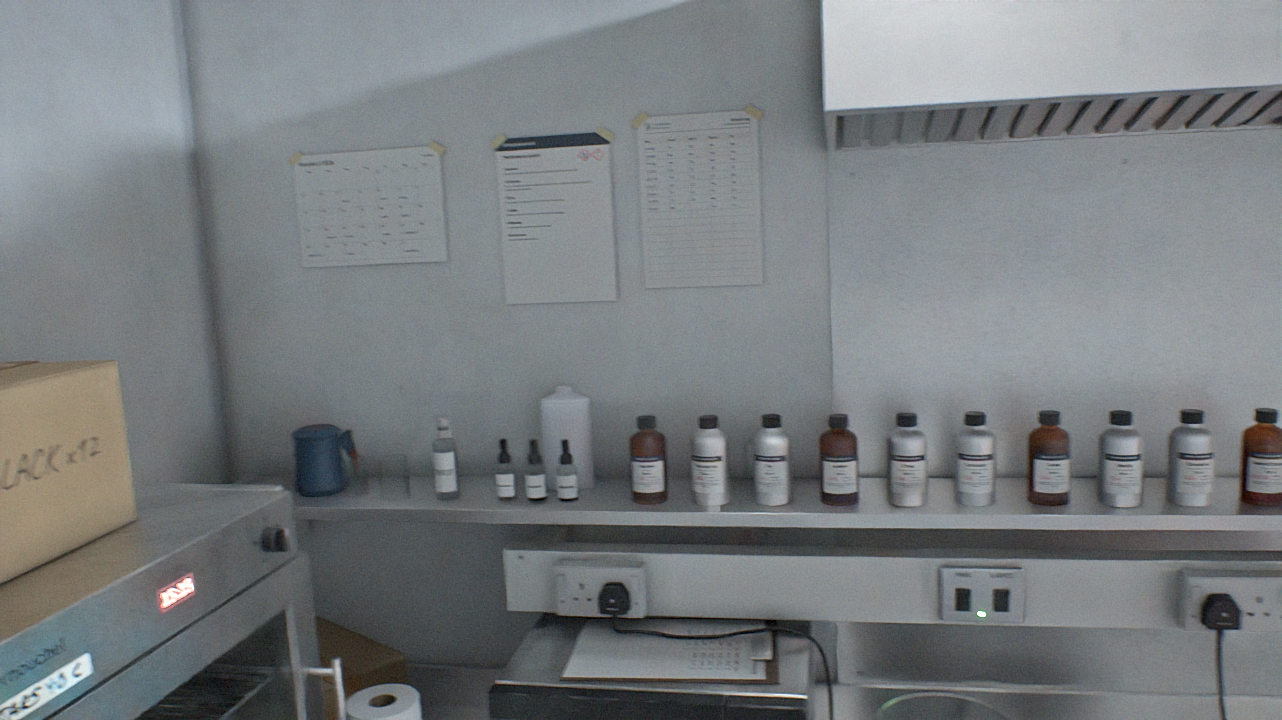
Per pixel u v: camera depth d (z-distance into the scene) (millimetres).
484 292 1804
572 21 1700
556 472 1714
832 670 1780
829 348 1696
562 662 1493
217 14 1828
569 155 1732
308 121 1823
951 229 1625
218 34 1833
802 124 1650
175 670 1000
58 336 1532
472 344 1824
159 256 1773
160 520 1119
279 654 1268
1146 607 1457
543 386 1808
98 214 1623
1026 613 1493
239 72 1836
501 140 1752
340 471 1767
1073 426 1632
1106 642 1673
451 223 1797
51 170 1522
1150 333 1586
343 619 1965
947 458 1681
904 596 1527
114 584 918
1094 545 1653
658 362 1759
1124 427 1457
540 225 1761
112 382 1089
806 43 1629
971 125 1487
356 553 1937
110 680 908
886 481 1669
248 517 1135
